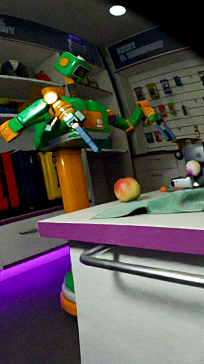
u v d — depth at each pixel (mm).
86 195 1134
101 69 2278
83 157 2112
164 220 343
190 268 323
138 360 464
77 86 2117
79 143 975
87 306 586
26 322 1152
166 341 388
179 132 2217
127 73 2341
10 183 1778
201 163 803
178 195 409
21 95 2064
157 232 320
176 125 2212
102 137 930
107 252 486
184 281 230
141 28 1647
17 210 1858
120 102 2796
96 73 2409
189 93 1841
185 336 345
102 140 961
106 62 2639
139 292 433
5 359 882
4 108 1681
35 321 1146
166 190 713
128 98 2479
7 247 1741
